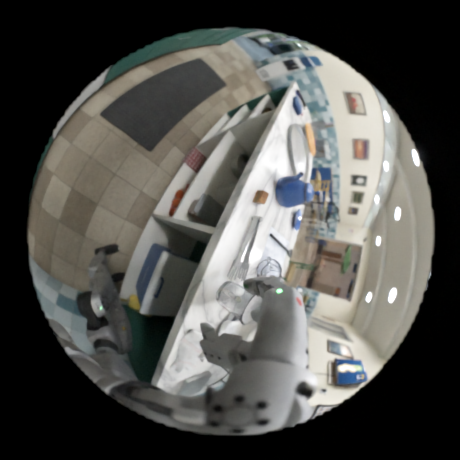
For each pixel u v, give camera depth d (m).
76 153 0.417
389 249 2.101
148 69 0.474
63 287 0.408
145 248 0.869
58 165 0.314
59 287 0.366
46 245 0.321
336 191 3.824
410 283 0.672
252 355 0.062
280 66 1.098
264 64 1.293
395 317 0.812
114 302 0.510
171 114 0.845
